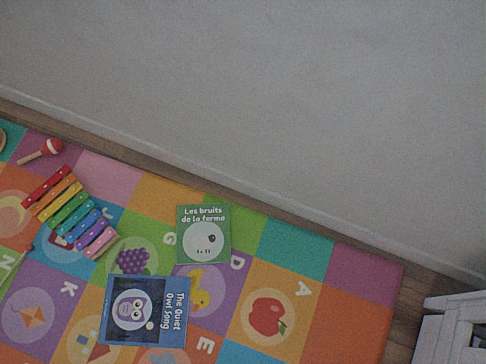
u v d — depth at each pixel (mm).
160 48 678
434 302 1040
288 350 1053
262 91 670
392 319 1088
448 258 1032
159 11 587
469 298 879
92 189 1201
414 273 1131
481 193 681
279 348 1055
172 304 1080
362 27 461
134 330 1057
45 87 1092
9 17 793
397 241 1061
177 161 1177
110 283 1098
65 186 1165
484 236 827
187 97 802
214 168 1128
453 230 864
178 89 787
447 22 407
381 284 1113
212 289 1104
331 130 694
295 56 556
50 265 1123
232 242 1149
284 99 665
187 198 1194
